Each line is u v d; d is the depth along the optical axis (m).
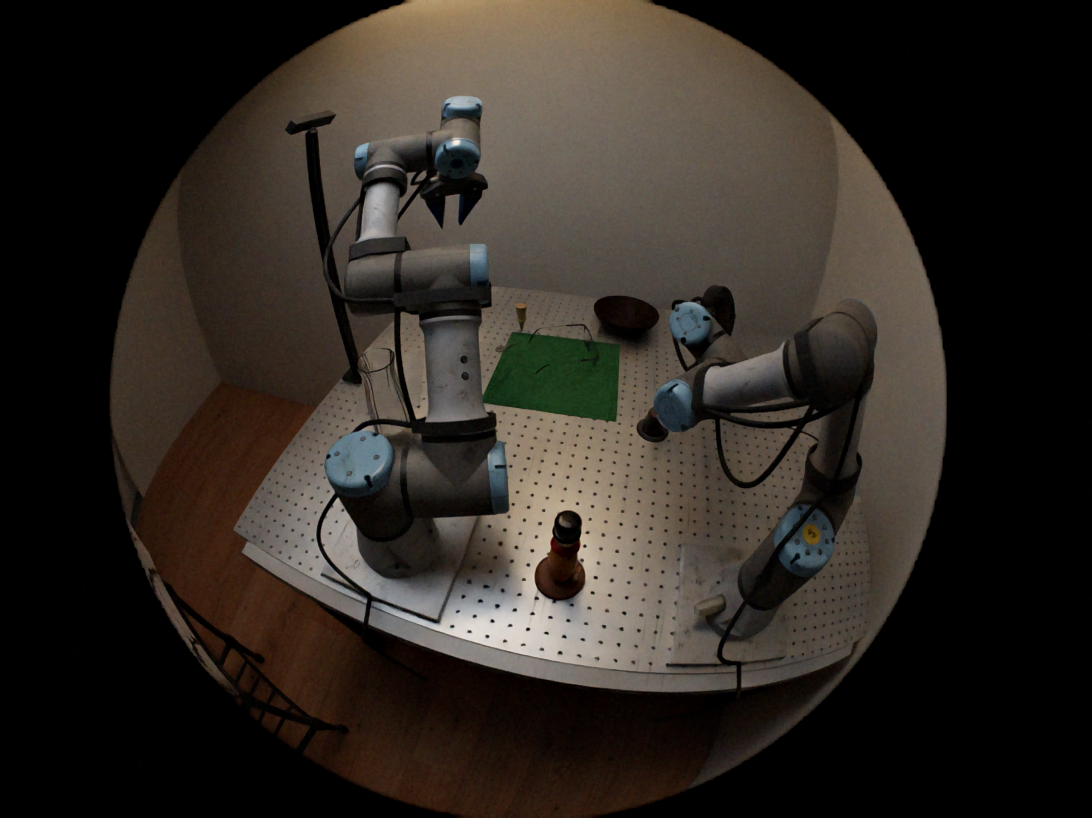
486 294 0.434
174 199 1.161
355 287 0.412
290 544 0.559
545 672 0.436
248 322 1.763
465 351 0.438
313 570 0.529
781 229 0.910
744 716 0.709
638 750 0.818
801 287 1.002
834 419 0.354
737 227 0.962
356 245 0.421
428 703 0.981
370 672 1.045
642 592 0.520
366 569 0.528
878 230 0.535
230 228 1.357
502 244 1.209
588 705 0.989
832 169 0.681
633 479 0.680
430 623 0.485
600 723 0.930
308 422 0.782
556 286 1.265
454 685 1.046
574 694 1.026
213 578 1.182
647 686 0.408
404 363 0.933
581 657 0.449
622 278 1.186
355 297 0.417
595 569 0.554
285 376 1.971
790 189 0.811
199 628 0.922
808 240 0.892
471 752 0.839
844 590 0.447
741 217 0.937
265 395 2.145
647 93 0.769
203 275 1.611
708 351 0.514
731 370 0.394
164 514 1.355
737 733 0.662
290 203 1.232
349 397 0.843
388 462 0.428
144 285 1.207
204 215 1.312
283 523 0.588
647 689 0.405
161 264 1.347
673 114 0.793
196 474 1.623
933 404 0.351
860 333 0.261
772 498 0.628
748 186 0.864
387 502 0.428
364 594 0.507
